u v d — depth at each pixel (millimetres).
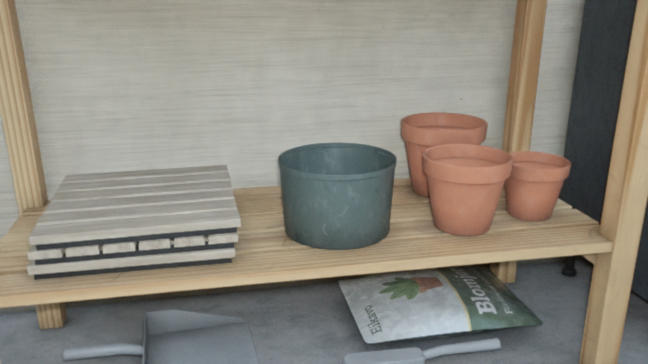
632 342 1185
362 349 1162
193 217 907
